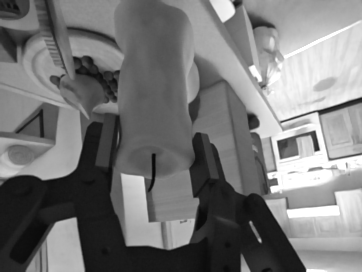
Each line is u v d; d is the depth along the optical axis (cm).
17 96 77.5
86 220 6.3
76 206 6.5
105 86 38.8
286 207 357.5
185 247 7.4
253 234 11.1
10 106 82.2
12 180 6.3
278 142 366.4
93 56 32.5
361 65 205.2
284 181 389.3
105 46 31.0
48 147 58.2
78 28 29.0
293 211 339.8
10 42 28.6
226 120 45.7
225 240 7.4
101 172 7.6
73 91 33.3
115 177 55.7
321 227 325.9
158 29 11.7
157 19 11.9
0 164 54.2
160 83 10.3
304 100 270.0
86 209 6.6
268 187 89.8
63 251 53.2
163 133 9.3
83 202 6.7
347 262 286.9
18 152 52.8
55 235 56.1
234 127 45.5
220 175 10.8
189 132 10.8
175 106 10.5
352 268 265.3
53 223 7.9
